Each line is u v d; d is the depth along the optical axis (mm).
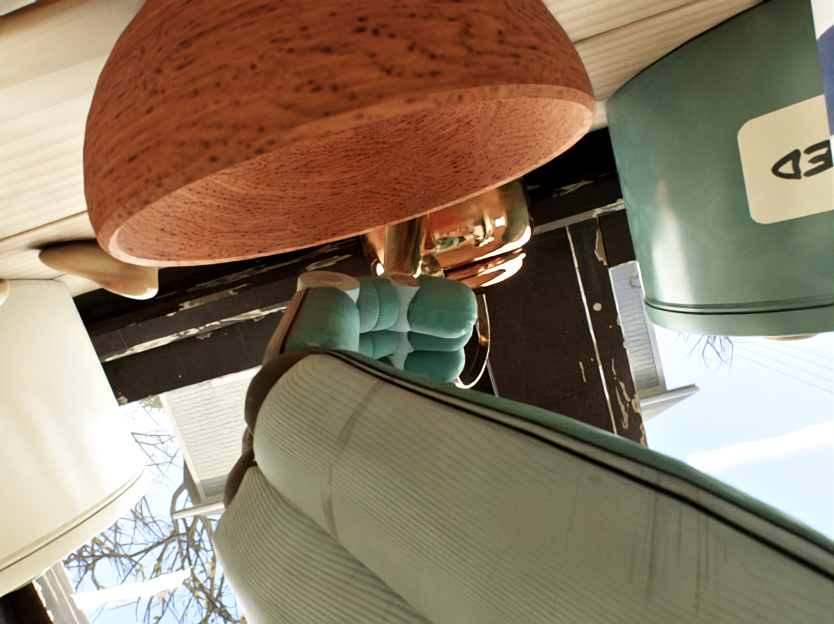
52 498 266
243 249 133
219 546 52
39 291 293
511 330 477
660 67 218
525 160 125
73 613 692
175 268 471
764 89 188
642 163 248
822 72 109
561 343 476
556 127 104
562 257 459
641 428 539
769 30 182
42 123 115
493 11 53
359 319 87
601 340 522
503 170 135
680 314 254
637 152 249
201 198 117
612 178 386
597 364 478
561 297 467
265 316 545
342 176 151
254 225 137
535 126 113
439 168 150
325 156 144
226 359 559
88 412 303
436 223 223
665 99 220
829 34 100
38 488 261
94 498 289
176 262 107
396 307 93
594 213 396
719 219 216
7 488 249
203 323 436
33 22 82
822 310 198
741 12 187
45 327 289
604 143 419
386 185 156
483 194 224
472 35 51
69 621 682
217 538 54
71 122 118
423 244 202
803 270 199
